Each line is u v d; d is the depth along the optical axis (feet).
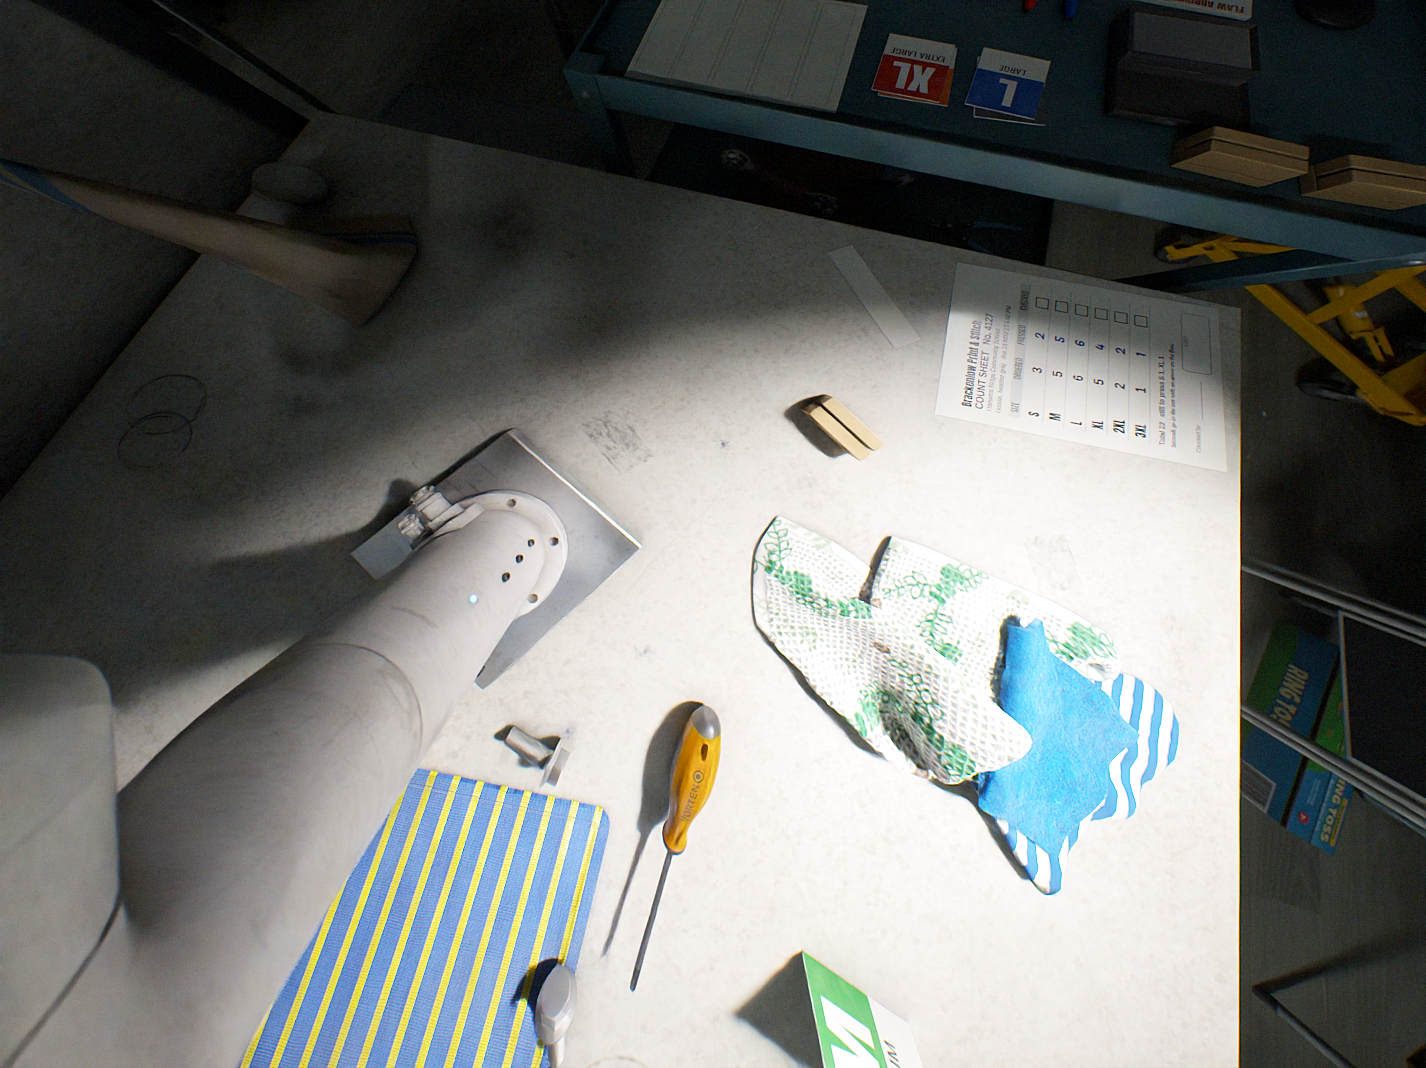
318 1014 0.812
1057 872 0.854
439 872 0.873
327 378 1.188
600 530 1.027
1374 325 3.399
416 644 0.580
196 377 1.188
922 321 1.242
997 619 0.981
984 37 1.072
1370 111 1.005
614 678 0.981
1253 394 3.556
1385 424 3.484
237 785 0.396
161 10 4.836
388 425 1.150
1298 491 3.329
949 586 1.011
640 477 1.112
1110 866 0.886
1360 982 2.517
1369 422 3.489
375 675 0.517
